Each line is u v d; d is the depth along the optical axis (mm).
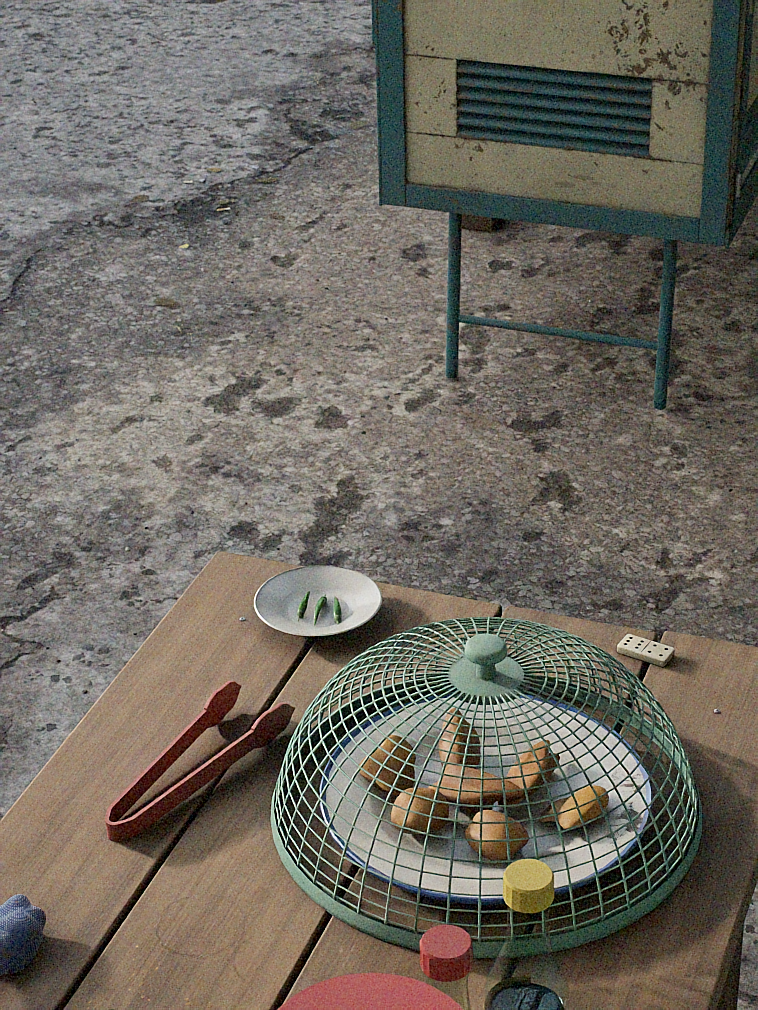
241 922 1618
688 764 1711
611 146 3581
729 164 3509
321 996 1184
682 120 3507
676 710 1837
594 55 3505
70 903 1641
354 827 1600
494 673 1654
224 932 1609
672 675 1882
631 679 1701
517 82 3586
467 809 1712
